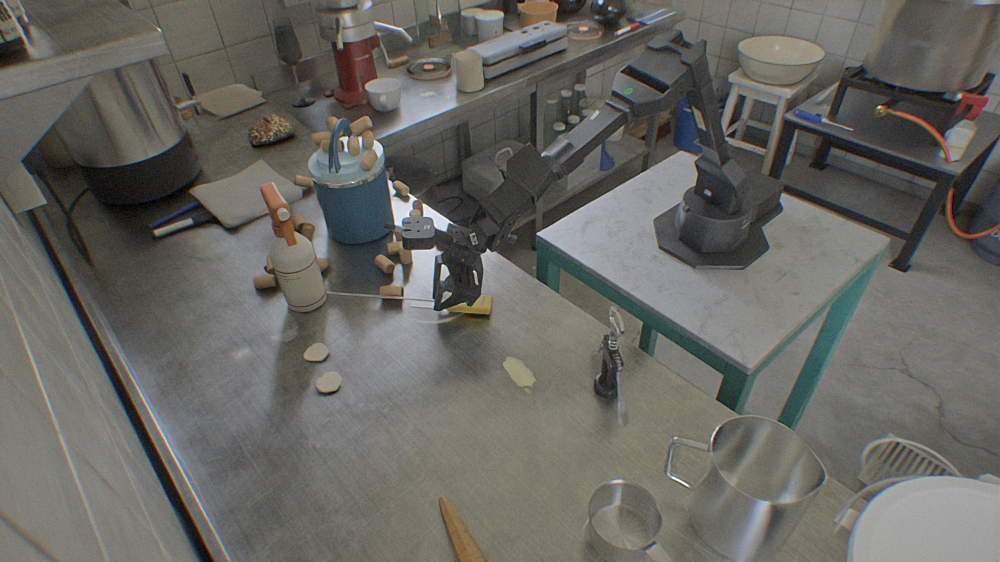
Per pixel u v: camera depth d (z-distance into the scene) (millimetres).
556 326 938
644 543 672
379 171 1062
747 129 3187
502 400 833
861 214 2376
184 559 546
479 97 1833
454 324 951
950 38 1995
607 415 807
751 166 2957
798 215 1190
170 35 1677
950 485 506
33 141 553
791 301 1007
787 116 2386
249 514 721
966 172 2451
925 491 504
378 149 1077
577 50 2086
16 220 883
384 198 1101
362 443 790
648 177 1321
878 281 2288
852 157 2845
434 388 855
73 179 1354
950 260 2362
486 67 1898
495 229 873
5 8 461
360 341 931
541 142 2192
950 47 2010
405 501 725
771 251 1108
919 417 1824
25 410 336
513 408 822
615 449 767
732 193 1035
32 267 740
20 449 288
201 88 1799
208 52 1765
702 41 813
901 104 2420
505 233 851
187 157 1288
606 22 2249
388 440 792
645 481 731
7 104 527
